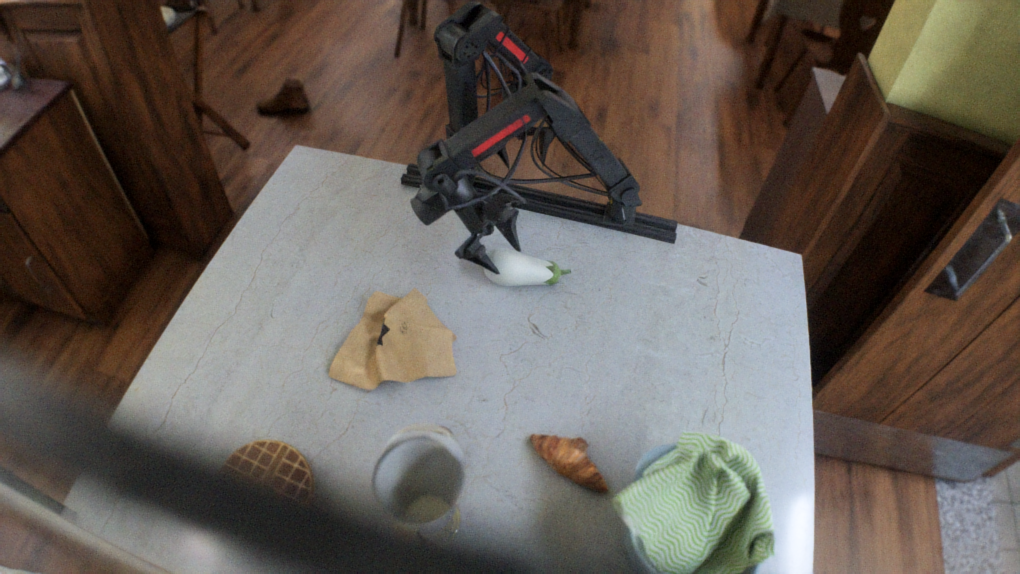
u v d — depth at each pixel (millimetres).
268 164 2701
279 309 1156
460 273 1244
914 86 1170
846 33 2679
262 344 1103
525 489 969
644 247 1324
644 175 2808
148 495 103
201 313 1136
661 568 806
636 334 1177
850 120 1368
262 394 1038
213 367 1063
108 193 1941
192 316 1129
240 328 1121
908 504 1839
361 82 3159
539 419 1051
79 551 1550
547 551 104
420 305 1151
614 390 1096
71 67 1620
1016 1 938
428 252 1273
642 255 1309
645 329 1186
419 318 1144
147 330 2087
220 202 2364
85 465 105
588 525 936
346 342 1105
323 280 1209
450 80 1152
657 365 1135
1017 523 1780
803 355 1169
